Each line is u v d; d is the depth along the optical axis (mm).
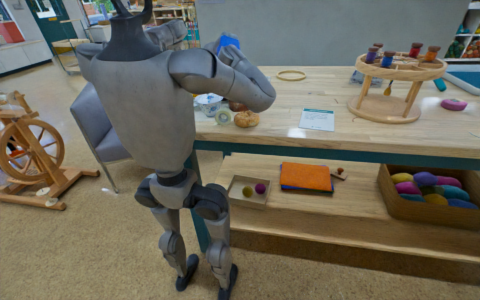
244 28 2365
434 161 712
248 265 1249
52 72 4859
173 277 1216
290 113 808
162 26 693
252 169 1506
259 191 1283
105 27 7253
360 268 1206
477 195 1117
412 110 746
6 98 1299
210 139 744
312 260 1254
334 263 1235
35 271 1281
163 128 511
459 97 846
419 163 726
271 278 1187
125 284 1199
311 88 994
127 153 1584
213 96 763
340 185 1347
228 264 966
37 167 1668
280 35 2340
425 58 681
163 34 689
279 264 1245
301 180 1351
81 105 1385
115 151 1547
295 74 1164
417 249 1004
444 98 793
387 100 818
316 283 1156
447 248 1001
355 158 761
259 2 2202
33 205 1669
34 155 1638
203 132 733
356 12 2105
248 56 2527
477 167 697
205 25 2419
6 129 1414
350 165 1491
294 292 1127
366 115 737
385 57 647
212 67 470
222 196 732
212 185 749
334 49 2323
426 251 995
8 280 1247
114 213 1597
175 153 558
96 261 1312
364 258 1249
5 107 3343
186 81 454
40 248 1399
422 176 1145
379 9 2059
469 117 723
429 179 1133
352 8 2092
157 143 547
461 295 1081
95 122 1464
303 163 1531
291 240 1360
